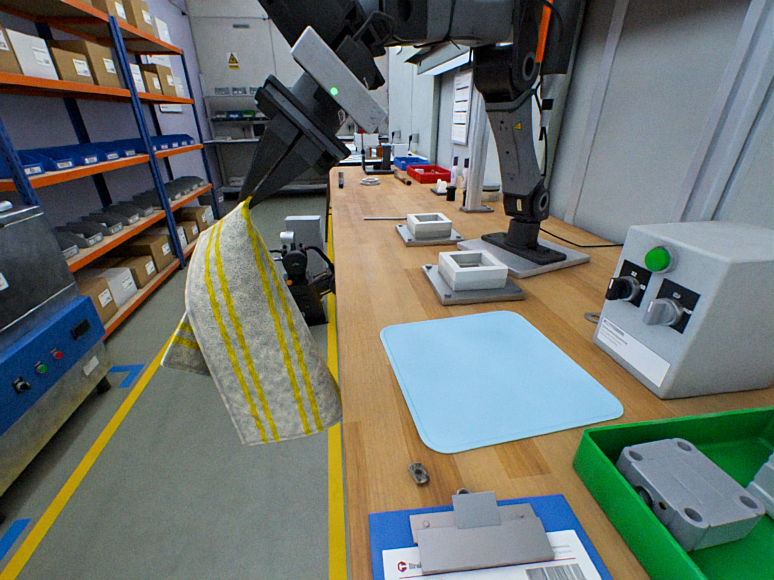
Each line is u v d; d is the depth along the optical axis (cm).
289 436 46.3
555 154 105.6
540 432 34.4
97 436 141.9
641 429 30.1
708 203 41.2
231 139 504.3
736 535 24.3
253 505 115.4
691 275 33.8
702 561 24.0
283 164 34.1
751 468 30.2
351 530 26.8
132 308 223.6
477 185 111.1
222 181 569.0
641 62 75.0
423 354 46.0
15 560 102.1
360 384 41.3
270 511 113.5
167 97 294.5
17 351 113.1
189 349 39.6
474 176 108.5
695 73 64.2
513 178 66.2
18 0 189.0
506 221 103.2
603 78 85.1
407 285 65.3
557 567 24.0
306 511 113.3
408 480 30.3
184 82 442.9
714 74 61.1
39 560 102.0
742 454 31.5
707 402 37.8
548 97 49.6
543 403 37.8
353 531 26.7
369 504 28.5
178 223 338.7
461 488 29.4
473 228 97.4
